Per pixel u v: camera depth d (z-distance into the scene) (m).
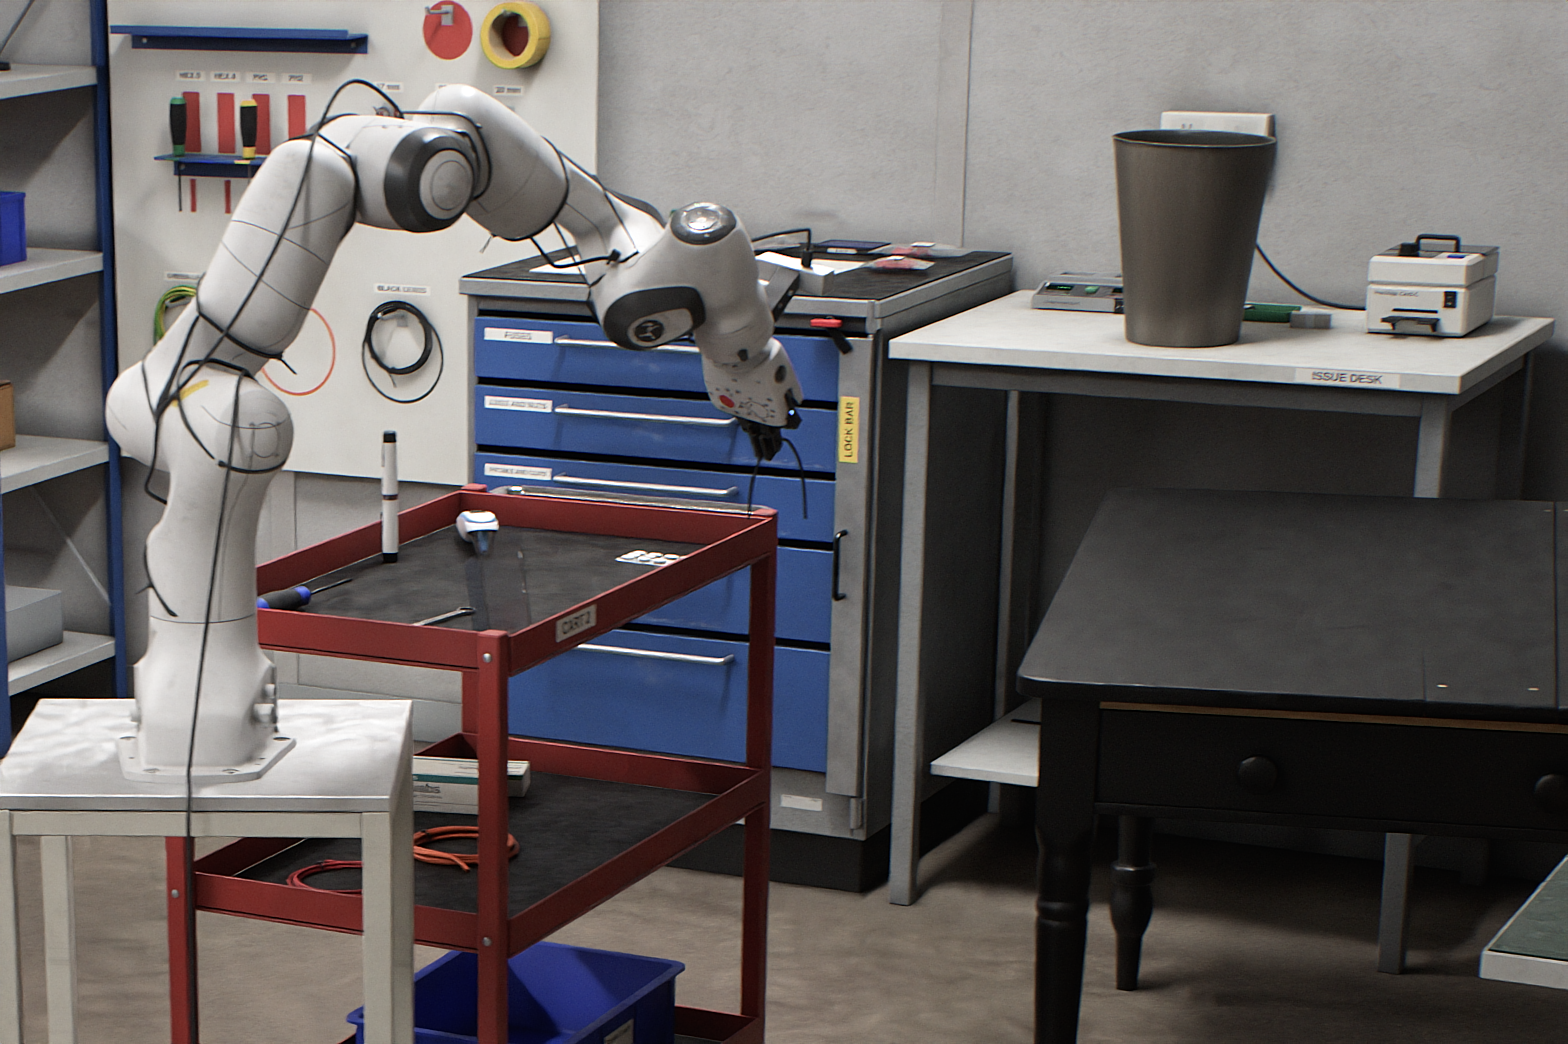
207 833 3.716
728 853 6.192
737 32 6.364
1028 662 4.432
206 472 3.703
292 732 3.931
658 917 5.989
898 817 5.981
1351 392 5.430
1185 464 6.180
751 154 6.414
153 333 7.074
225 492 3.628
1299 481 6.092
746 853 4.800
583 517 4.777
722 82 6.404
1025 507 6.262
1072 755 4.414
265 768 3.775
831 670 5.931
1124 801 4.414
